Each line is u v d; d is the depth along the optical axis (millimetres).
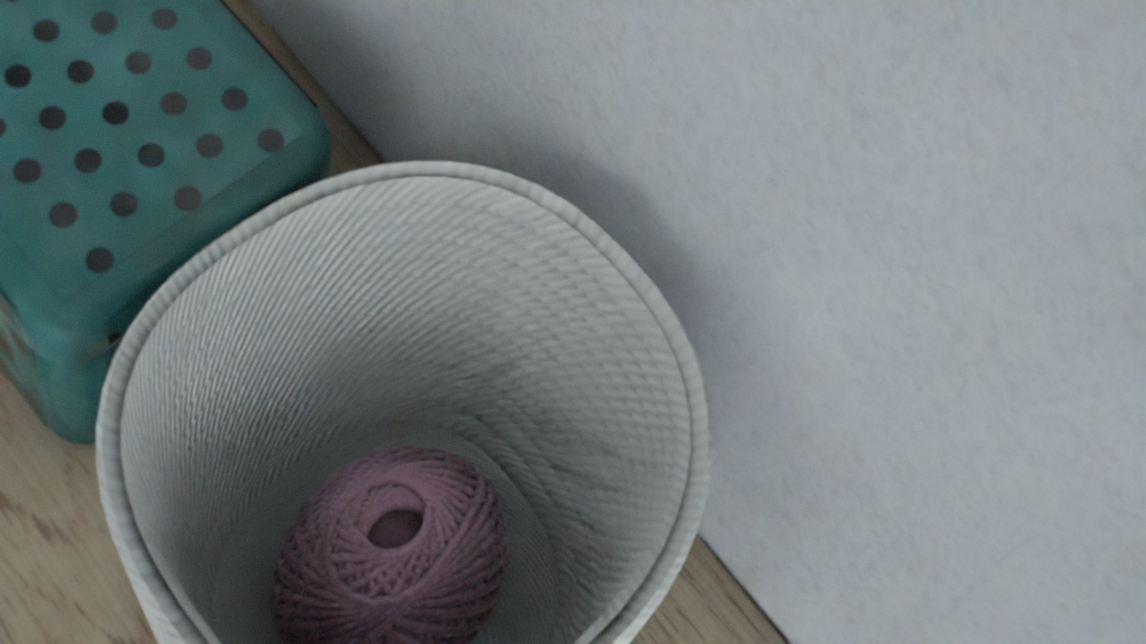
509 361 514
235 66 520
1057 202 356
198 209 494
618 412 479
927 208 389
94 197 490
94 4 523
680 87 442
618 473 486
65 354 477
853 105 392
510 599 519
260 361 485
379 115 590
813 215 424
